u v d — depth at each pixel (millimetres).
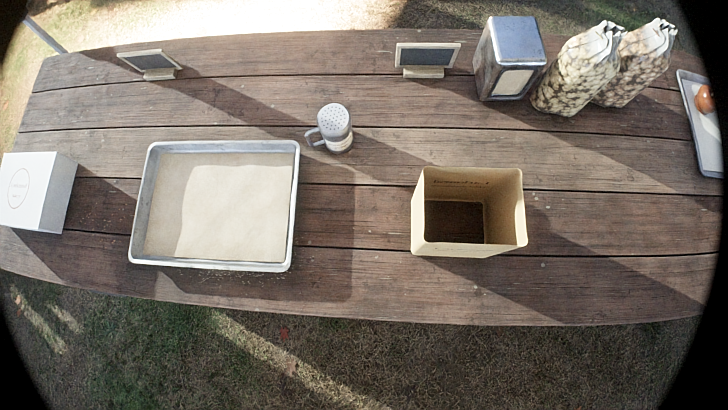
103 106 856
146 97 848
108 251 739
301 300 674
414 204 649
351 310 660
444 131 748
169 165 778
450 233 685
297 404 1430
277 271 663
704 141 679
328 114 666
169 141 804
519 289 643
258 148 763
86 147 825
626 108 726
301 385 1455
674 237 635
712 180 656
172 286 703
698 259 614
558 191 702
